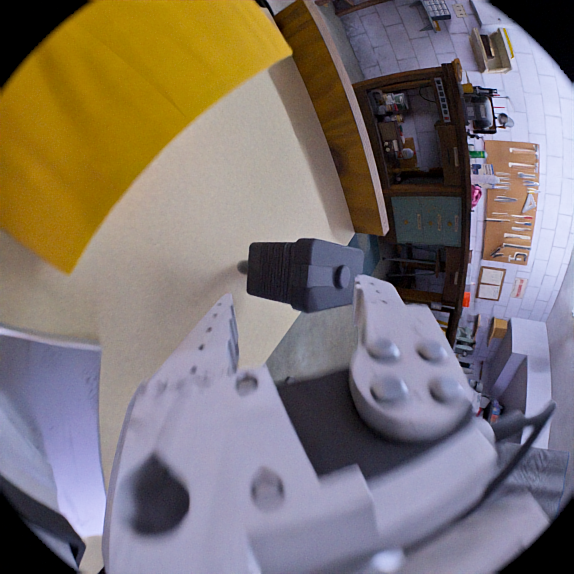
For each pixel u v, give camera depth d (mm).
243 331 184
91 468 81
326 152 239
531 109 925
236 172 157
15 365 56
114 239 103
